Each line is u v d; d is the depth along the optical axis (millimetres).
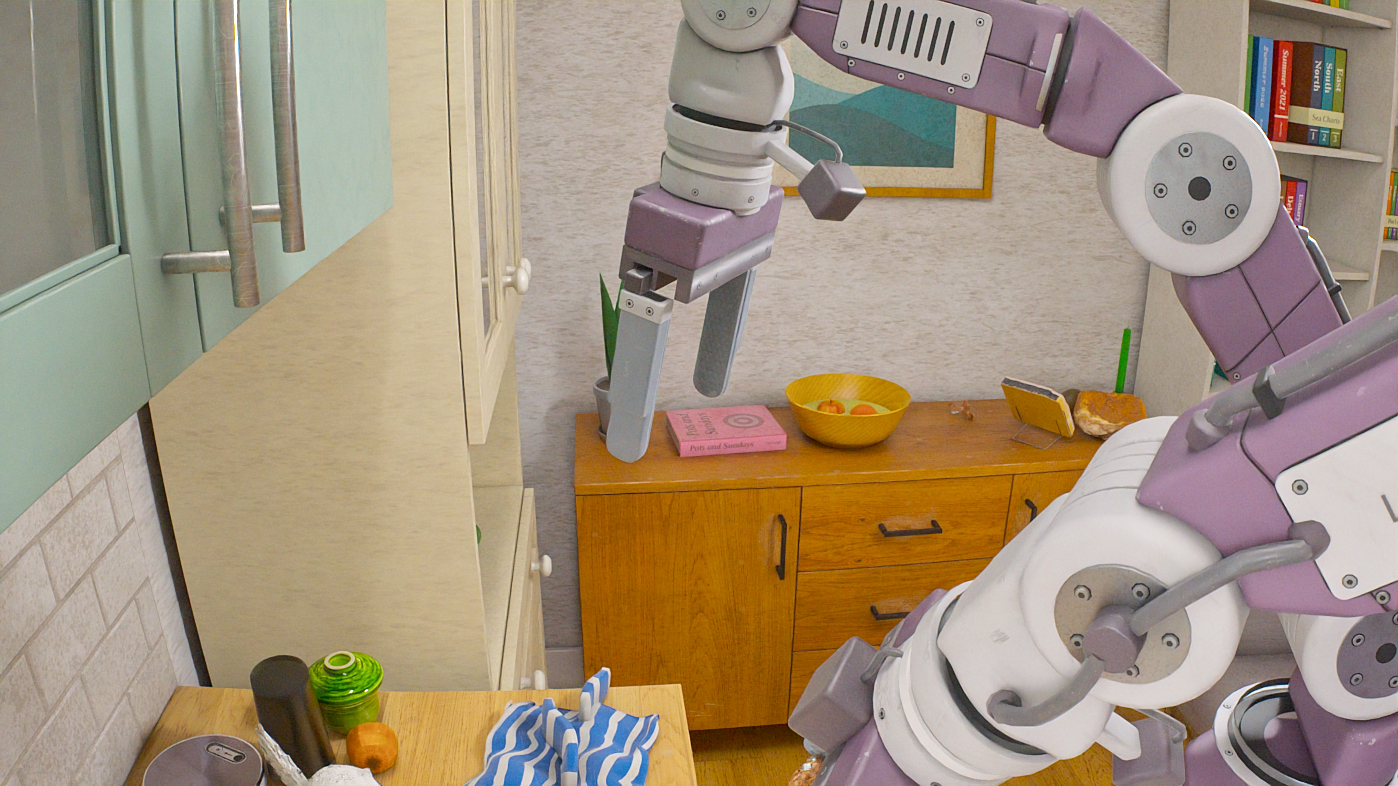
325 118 635
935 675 293
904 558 2008
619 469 1939
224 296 450
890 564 2009
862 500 1952
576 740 904
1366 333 179
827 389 2196
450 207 943
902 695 313
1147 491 224
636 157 2097
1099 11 2087
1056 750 274
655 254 518
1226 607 212
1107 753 2186
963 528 2001
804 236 2191
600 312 2198
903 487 1953
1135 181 427
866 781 309
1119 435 272
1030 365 2353
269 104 513
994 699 272
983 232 2231
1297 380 194
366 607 1072
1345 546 190
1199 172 414
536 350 2210
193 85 401
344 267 949
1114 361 2376
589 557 1929
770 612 2014
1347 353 183
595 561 1933
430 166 927
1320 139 1961
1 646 657
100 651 836
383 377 990
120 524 910
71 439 294
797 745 2288
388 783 900
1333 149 1927
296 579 1052
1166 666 227
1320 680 453
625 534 1921
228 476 1005
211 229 431
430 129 916
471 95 949
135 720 897
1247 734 534
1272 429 196
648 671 2031
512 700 1045
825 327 2265
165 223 377
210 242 430
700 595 1983
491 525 1612
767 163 529
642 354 533
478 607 1086
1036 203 2222
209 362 963
